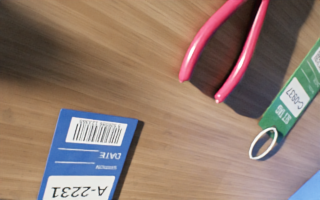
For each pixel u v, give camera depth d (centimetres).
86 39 15.9
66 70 16.0
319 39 27.0
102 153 19.2
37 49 14.8
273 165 31.9
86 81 16.8
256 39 21.2
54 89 16.0
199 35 18.8
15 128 15.7
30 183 17.5
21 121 15.8
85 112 17.5
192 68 19.2
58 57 15.5
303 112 30.8
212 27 18.7
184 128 22.5
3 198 17.0
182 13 18.4
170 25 18.3
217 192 28.3
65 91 16.4
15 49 14.2
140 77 18.6
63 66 15.8
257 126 27.4
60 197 18.9
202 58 20.7
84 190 19.7
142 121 20.1
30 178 17.4
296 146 32.9
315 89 30.1
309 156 35.6
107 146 19.2
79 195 19.6
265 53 24.0
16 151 16.3
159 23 17.8
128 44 17.3
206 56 20.8
